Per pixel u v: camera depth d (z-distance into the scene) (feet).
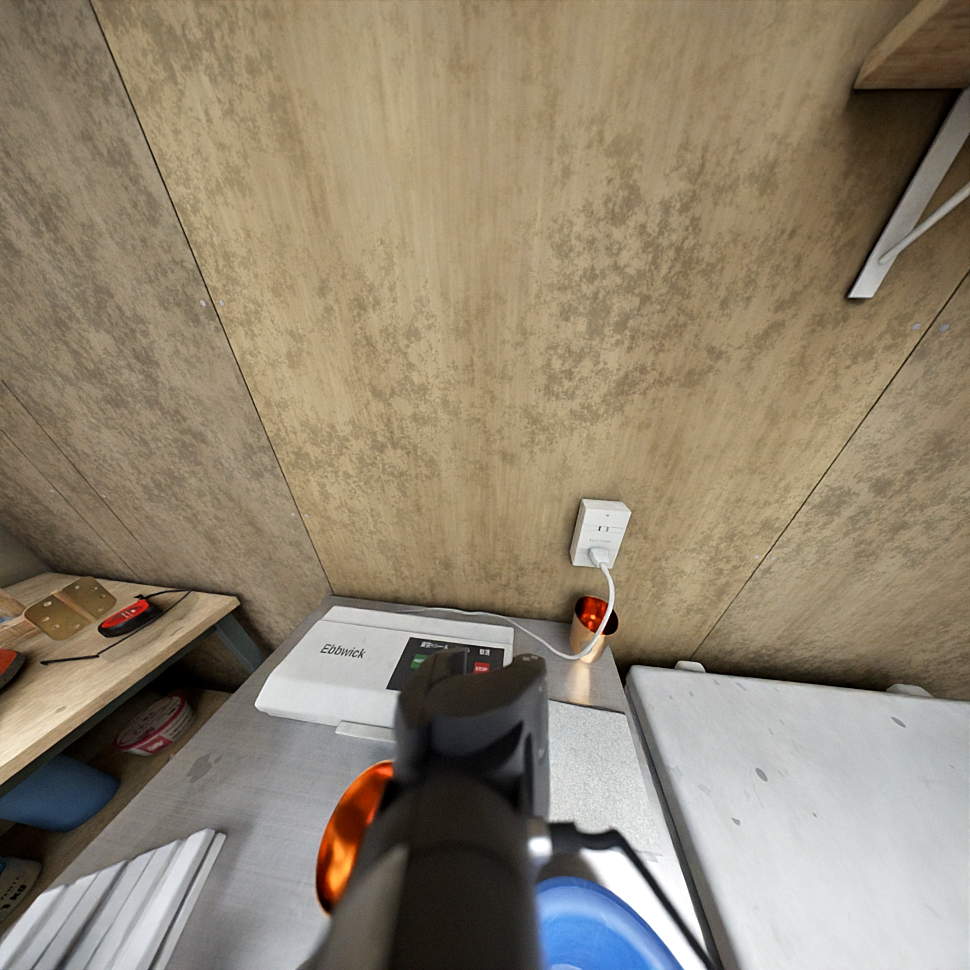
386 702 1.001
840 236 0.705
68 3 0.635
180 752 0.955
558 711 1.113
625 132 0.655
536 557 1.395
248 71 0.664
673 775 0.978
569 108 0.645
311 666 1.099
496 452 1.124
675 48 0.586
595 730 1.053
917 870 0.783
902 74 0.547
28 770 1.083
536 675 0.449
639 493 1.152
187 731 2.341
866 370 0.848
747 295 0.787
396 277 0.854
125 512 1.558
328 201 0.776
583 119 0.651
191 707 2.431
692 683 1.294
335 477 1.272
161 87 0.692
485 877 0.183
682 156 0.665
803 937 0.676
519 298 0.850
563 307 0.850
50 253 0.914
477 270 0.825
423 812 0.222
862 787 0.955
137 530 1.630
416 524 1.366
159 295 0.948
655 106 0.630
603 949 0.582
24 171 0.807
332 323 0.940
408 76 0.644
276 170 0.753
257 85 0.675
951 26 0.473
